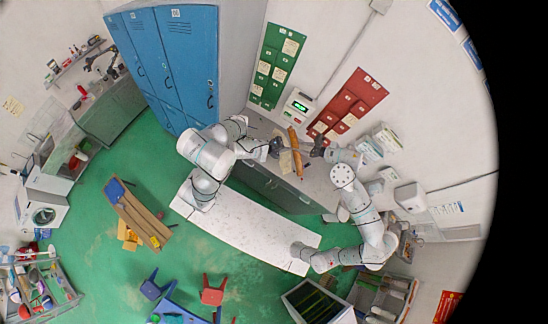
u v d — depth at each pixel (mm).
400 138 480
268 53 708
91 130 1519
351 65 472
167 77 826
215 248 1560
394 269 830
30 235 1040
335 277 1328
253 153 681
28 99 691
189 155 398
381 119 535
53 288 883
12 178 703
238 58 638
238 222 1024
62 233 1380
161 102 1279
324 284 1305
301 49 588
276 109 1111
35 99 787
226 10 339
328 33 427
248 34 551
